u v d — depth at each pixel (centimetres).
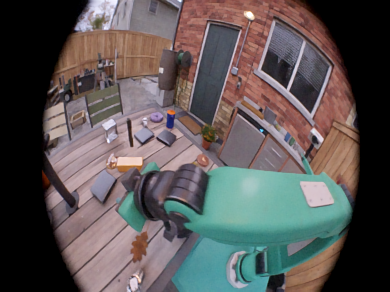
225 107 209.7
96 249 15.1
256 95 161.8
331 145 70.5
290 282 51.5
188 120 248.5
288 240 6.6
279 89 128.6
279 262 17.7
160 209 11.0
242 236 7.3
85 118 122.4
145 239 26.0
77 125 104.3
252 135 136.8
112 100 75.0
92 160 32.2
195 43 190.9
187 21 175.7
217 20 142.8
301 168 100.3
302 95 162.0
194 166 11.9
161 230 30.3
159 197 10.8
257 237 7.0
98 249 15.6
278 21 83.7
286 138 114.1
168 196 9.4
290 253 15.1
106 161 35.5
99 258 14.2
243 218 7.4
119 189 32.3
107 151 39.8
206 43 185.0
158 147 55.6
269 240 7.0
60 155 20.0
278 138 113.3
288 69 165.7
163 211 11.2
